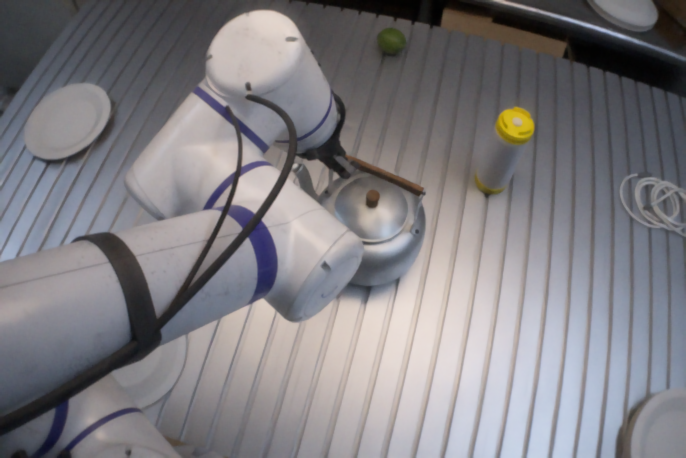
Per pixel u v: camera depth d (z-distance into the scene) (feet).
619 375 2.850
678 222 3.361
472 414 2.754
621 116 3.803
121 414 1.906
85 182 3.394
